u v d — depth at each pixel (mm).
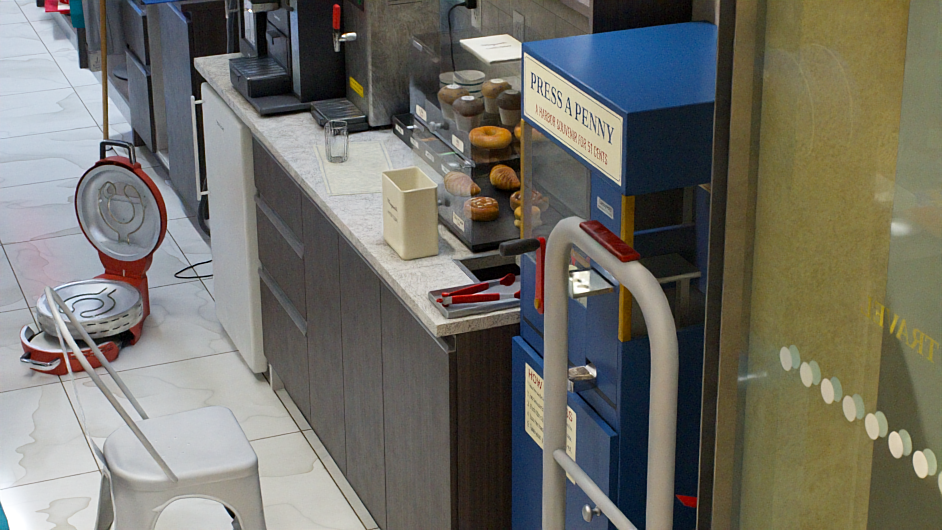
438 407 4254
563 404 3050
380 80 5244
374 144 5186
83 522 5120
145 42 7415
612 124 3489
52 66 9078
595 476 3761
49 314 6047
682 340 3646
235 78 5561
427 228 4419
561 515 3126
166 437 4625
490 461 4270
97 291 6270
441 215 4627
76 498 5241
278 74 5504
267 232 5523
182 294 6538
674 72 3648
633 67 3682
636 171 3472
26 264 6800
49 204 7358
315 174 4975
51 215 7249
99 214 6320
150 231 6259
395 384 4540
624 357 3608
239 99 5579
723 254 2562
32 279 6673
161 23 7043
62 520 5131
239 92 5642
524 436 4105
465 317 4125
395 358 4509
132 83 7771
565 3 4194
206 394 5825
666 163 3491
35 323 6327
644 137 3453
